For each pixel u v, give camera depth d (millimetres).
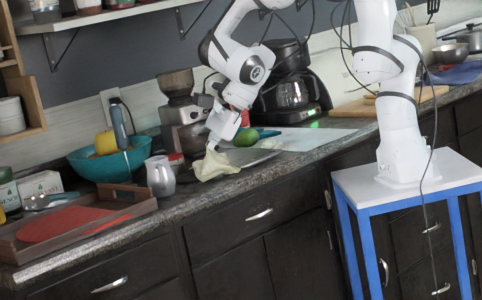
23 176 2545
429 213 3070
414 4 3953
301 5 3377
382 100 2424
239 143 2721
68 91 2663
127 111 2825
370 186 2432
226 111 2428
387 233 2911
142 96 2866
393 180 2418
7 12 2400
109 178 2516
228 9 2373
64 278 2008
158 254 2201
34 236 2089
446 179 2378
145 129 2878
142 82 2861
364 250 2328
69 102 2667
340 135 2695
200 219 2299
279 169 2481
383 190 2374
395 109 2409
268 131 2831
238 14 2382
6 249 1955
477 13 4343
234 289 2396
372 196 2336
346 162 2728
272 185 2505
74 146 2685
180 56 2977
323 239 2661
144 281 2172
